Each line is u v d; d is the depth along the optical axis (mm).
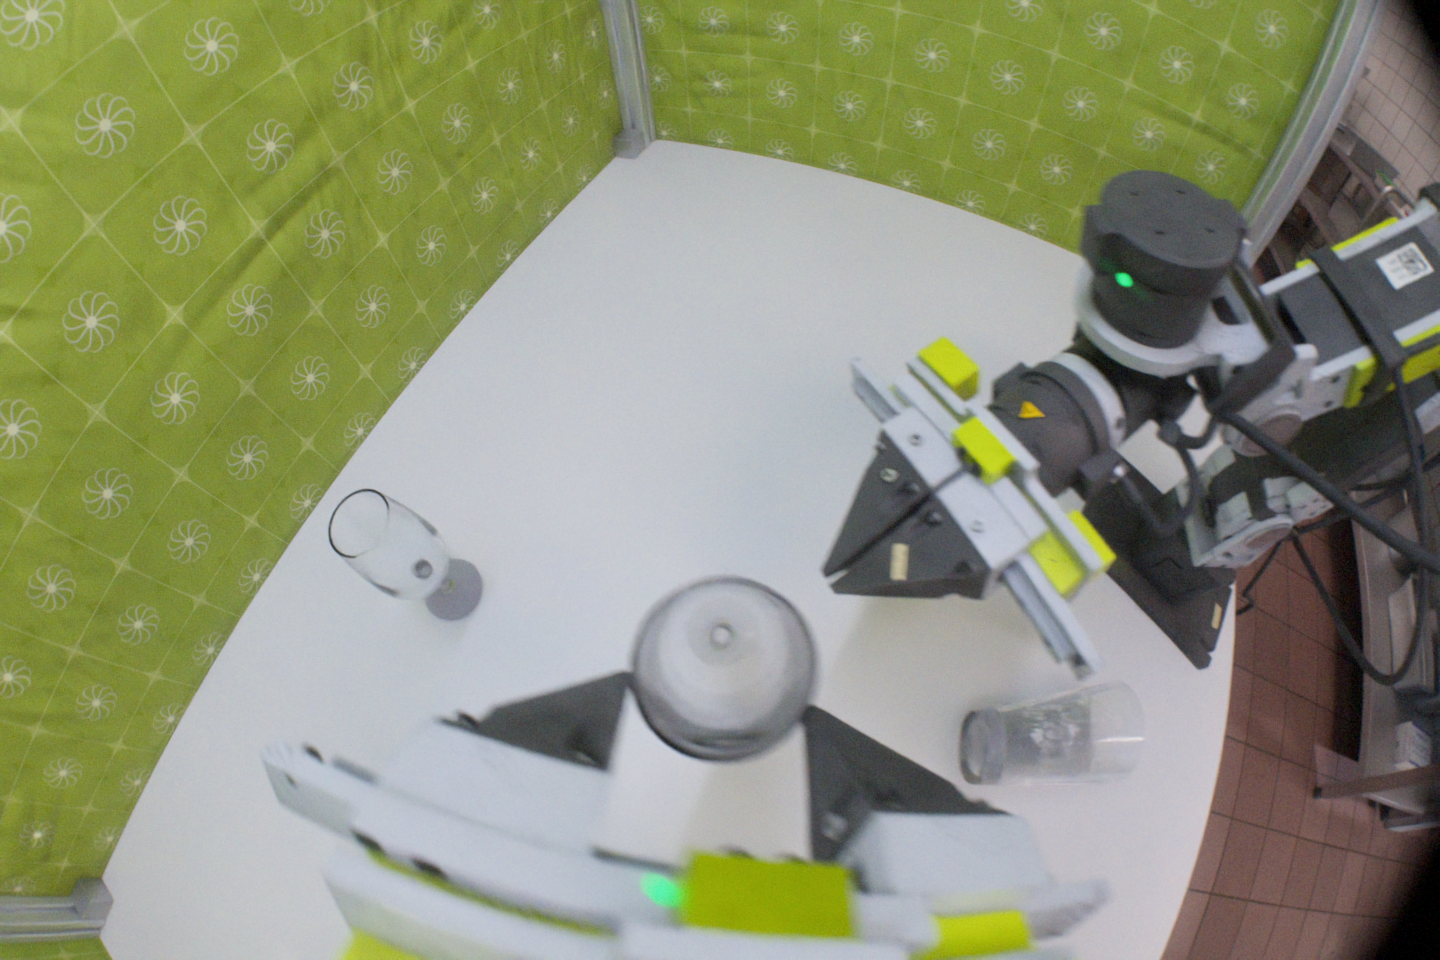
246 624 465
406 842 70
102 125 213
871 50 485
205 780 380
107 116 213
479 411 546
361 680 417
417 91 428
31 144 175
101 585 319
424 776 85
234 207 332
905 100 514
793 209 630
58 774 282
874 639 359
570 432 511
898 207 604
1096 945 172
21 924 188
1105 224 126
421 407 565
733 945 52
